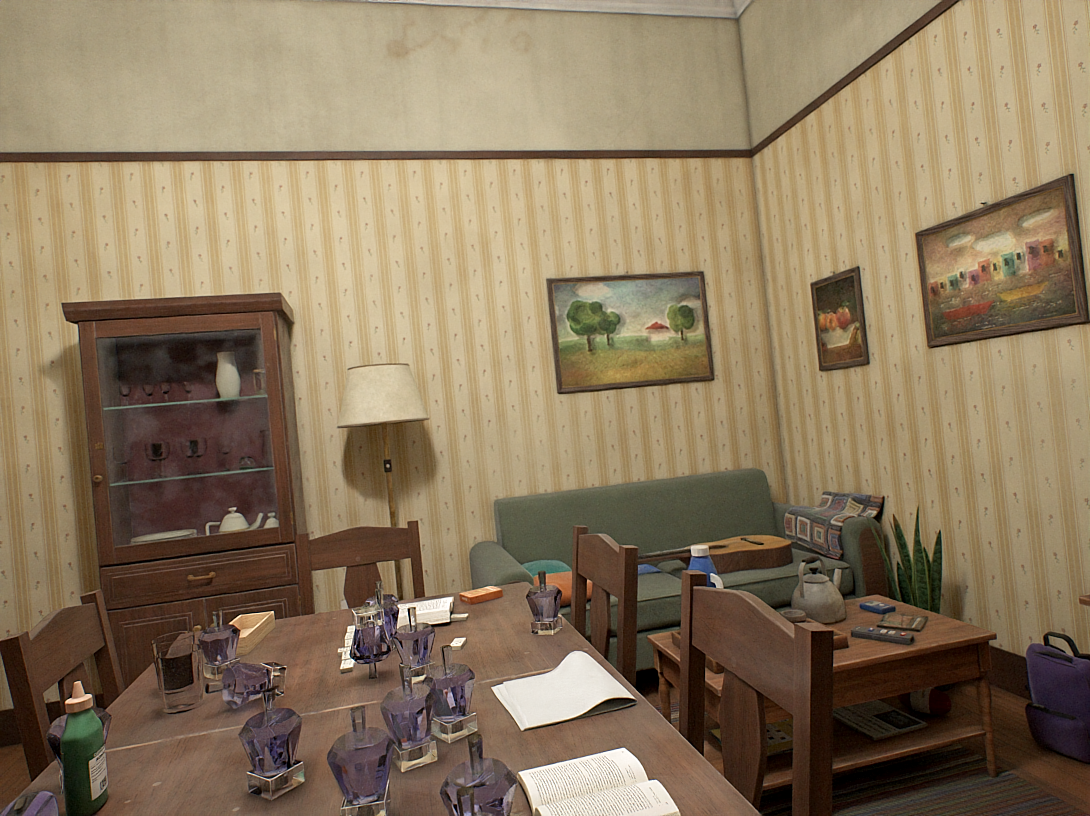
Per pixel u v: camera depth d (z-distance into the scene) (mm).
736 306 3950
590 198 3772
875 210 3086
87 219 3203
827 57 3304
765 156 3877
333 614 1780
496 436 3604
